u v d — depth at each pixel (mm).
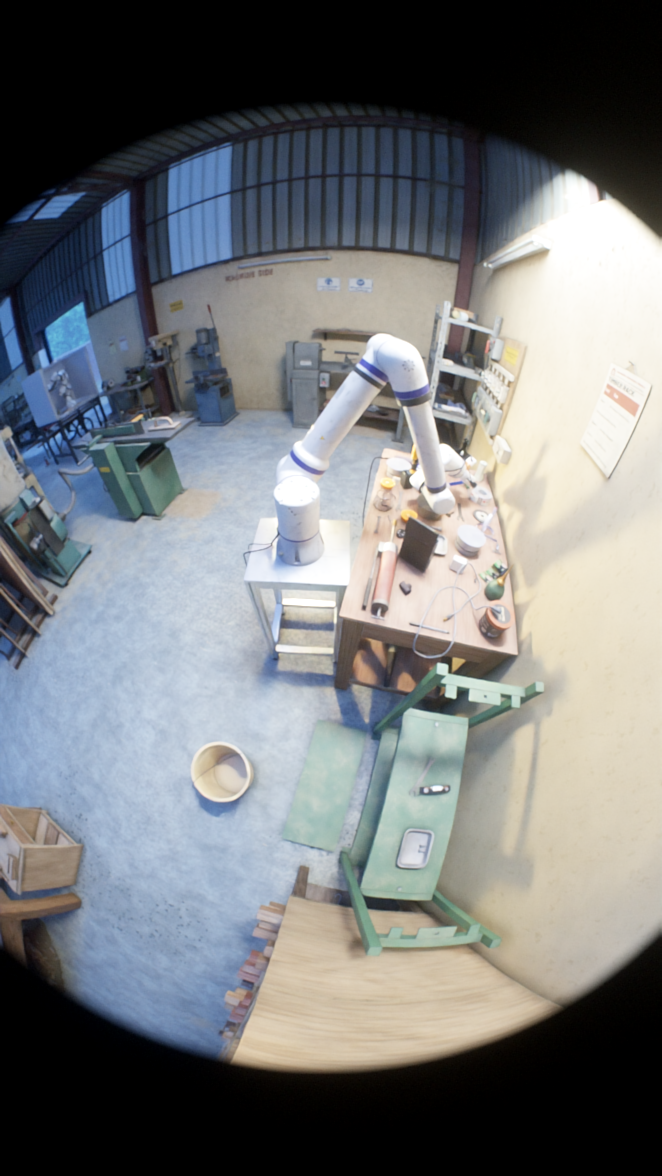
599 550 530
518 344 955
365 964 280
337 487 2759
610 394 413
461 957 260
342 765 1359
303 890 744
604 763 337
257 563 1148
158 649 1746
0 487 1316
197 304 2688
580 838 286
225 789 1262
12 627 1737
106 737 1360
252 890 936
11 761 1061
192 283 2385
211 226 1625
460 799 902
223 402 3555
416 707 1568
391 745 1340
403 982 193
